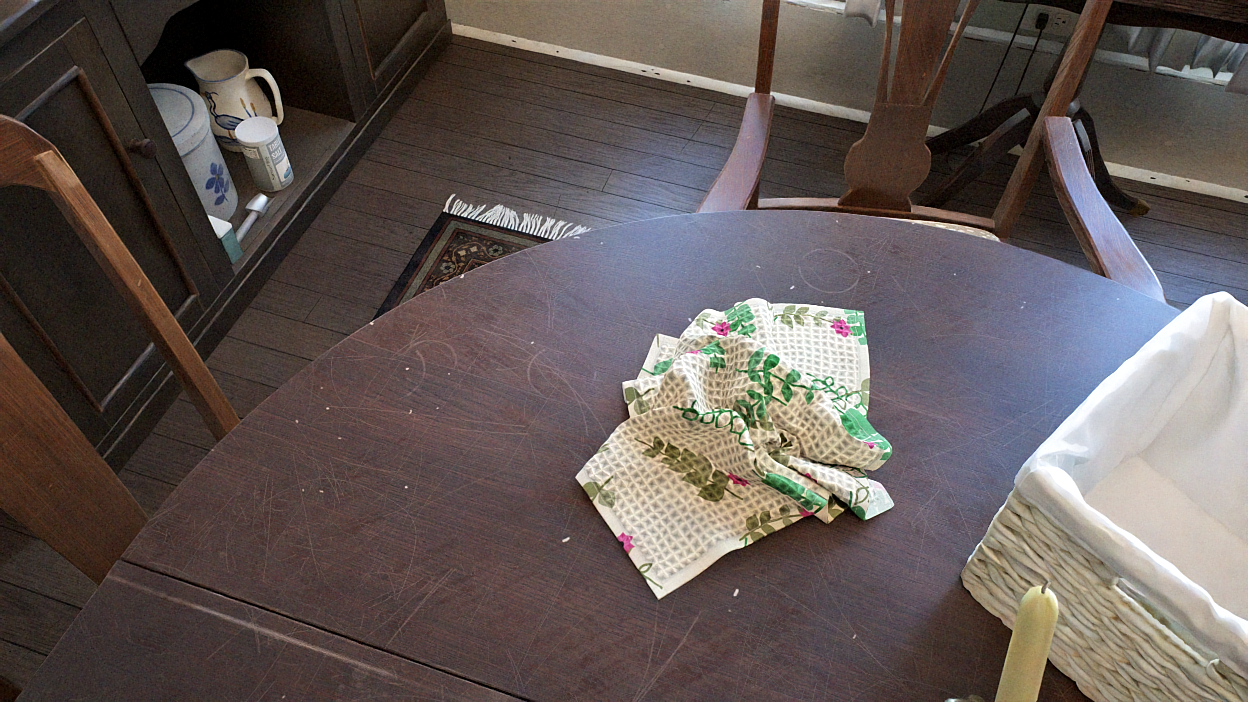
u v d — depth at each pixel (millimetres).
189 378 1087
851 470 888
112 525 1080
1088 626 718
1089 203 1303
